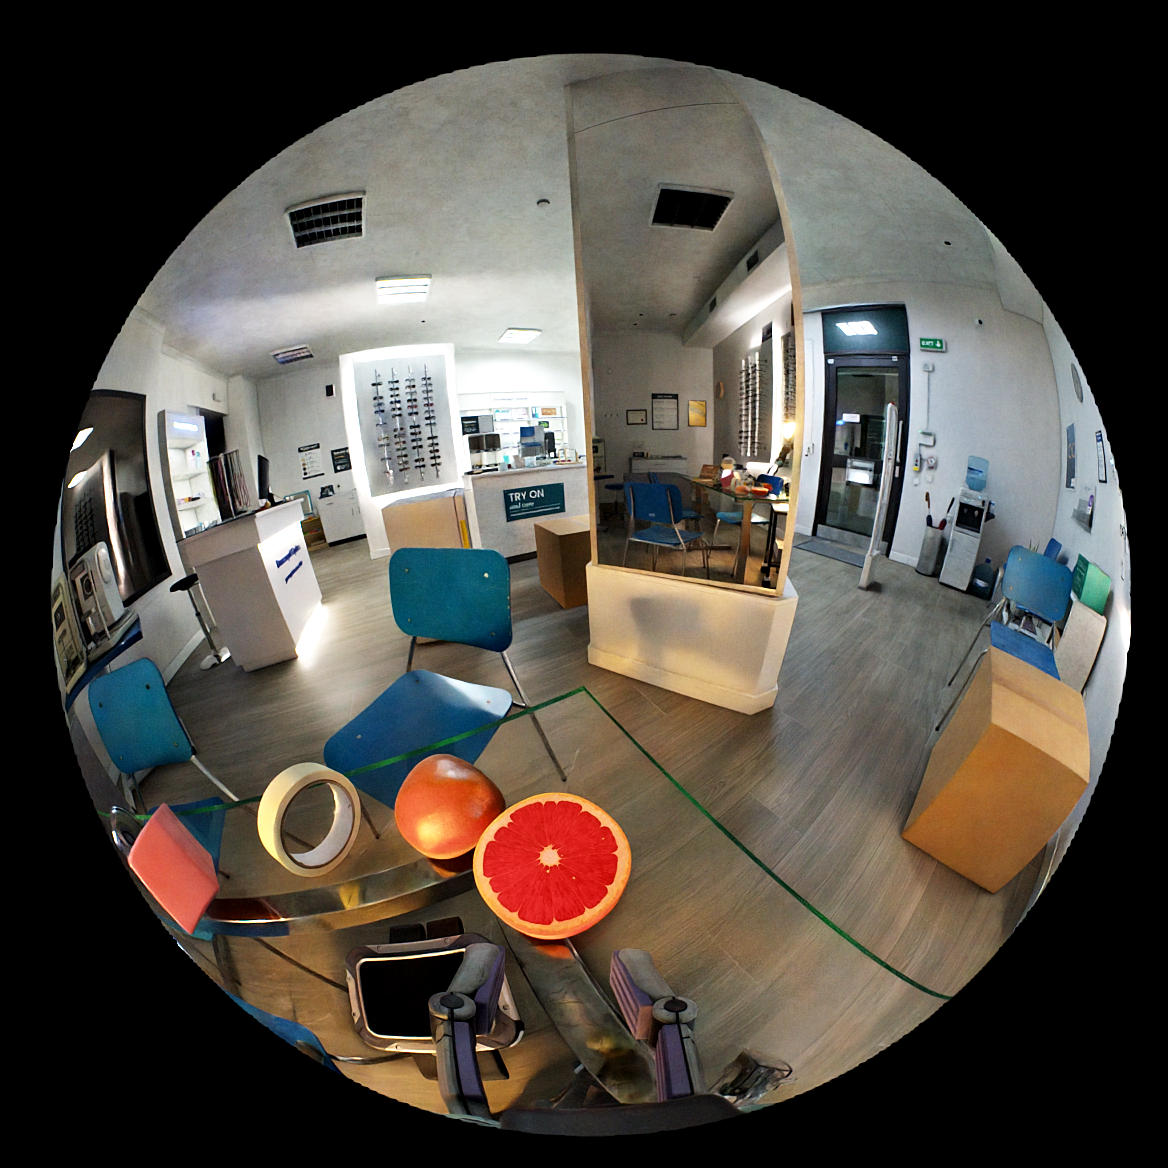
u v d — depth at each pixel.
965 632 1.537
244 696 1.359
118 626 0.549
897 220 0.846
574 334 5.042
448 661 1.746
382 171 0.788
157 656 1.259
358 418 3.095
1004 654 0.605
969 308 1.148
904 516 2.687
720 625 1.223
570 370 6.366
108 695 0.220
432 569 0.819
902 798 0.758
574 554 2.150
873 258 1.553
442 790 0.227
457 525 1.721
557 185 1.380
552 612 2.234
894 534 2.840
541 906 0.159
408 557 0.830
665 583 1.291
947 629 1.611
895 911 0.440
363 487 3.479
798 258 2.051
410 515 1.609
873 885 0.543
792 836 0.770
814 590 2.325
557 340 5.310
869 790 0.833
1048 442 0.985
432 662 1.738
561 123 0.716
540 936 0.142
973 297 1.023
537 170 1.183
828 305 2.493
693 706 1.356
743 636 1.184
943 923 0.310
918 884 0.474
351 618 2.281
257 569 1.464
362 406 3.067
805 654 1.606
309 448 4.386
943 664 1.316
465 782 0.240
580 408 6.815
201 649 1.803
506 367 5.699
